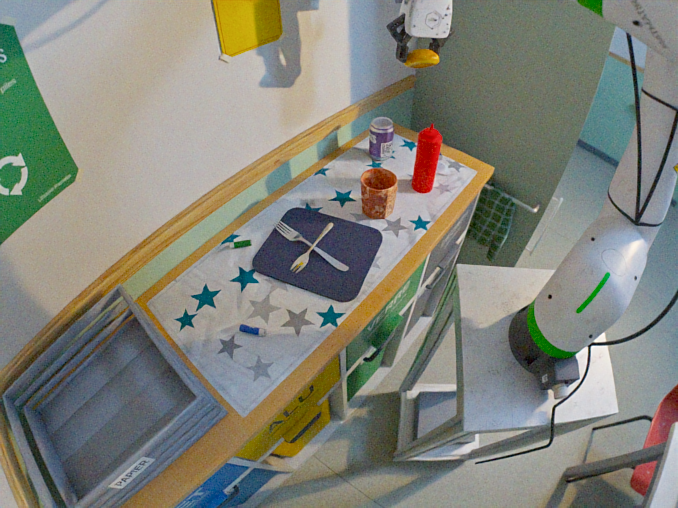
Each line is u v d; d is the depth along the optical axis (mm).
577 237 1969
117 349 573
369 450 1275
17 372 438
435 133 716
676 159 305
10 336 418
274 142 772
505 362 533
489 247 1335
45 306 474
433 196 827
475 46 853
